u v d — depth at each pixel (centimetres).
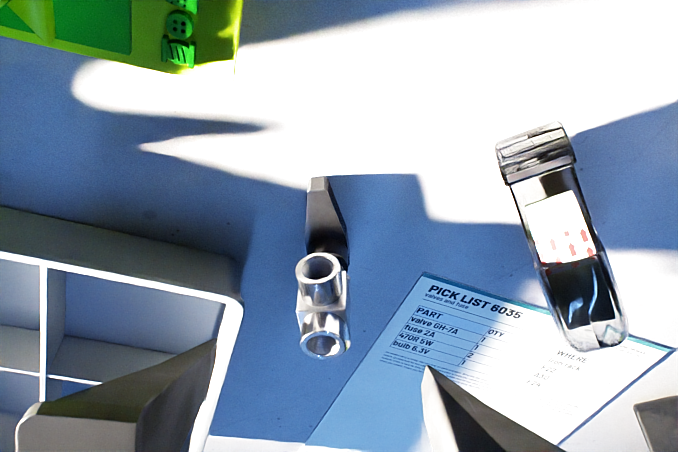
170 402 19.8
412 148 29.0
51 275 31.0
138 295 35.0
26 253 29.1
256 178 30.2
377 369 39.4
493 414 20.8
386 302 35.6
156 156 29.6
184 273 31.1
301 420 43.3
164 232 32.6
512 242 32.5
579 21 25.2
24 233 30.3
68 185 30.8
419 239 32.5
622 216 31.3
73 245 30.5
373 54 26.1
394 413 42.3
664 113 27.7
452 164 29.5
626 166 29.4
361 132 28.5
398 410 42.1
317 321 27.5
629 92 27.1
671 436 38.1
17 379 40.0
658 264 33.3
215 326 36.4
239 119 28.2
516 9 24.9
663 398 39.9
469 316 36.1
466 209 31.2
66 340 37.0
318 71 26.6
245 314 36.5
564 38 25.6
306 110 27.8
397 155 29.2
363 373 39.7
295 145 29.0
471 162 29.4
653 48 25.9
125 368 36.7
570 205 26.2
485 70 26.5
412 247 32.9
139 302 35.4
